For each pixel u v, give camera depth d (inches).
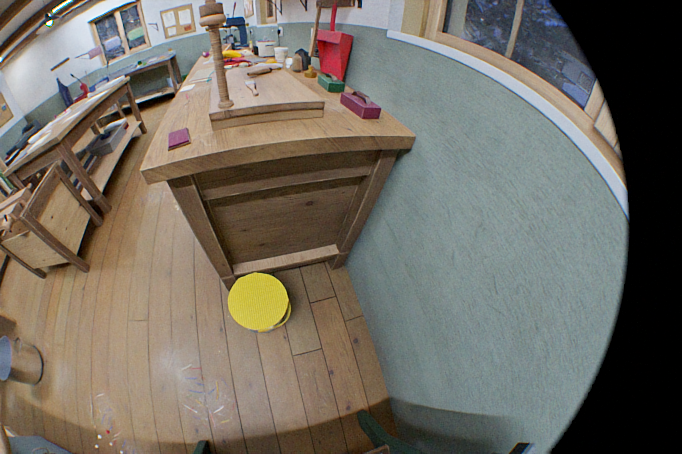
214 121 18.52
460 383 13.02
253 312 33.21
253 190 23.97
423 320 21.54
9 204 26.58
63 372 30.16
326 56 29.90
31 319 37.52
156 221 59.35
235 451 24.58
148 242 54.81
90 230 59.12
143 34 89.41
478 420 8.25
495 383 8.28
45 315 39.29
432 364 18.65
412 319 23.97
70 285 46.23
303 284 45.82
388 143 19.05
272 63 36.68
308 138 17.58
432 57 11.93
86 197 57.67
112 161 69.86
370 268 35.79
